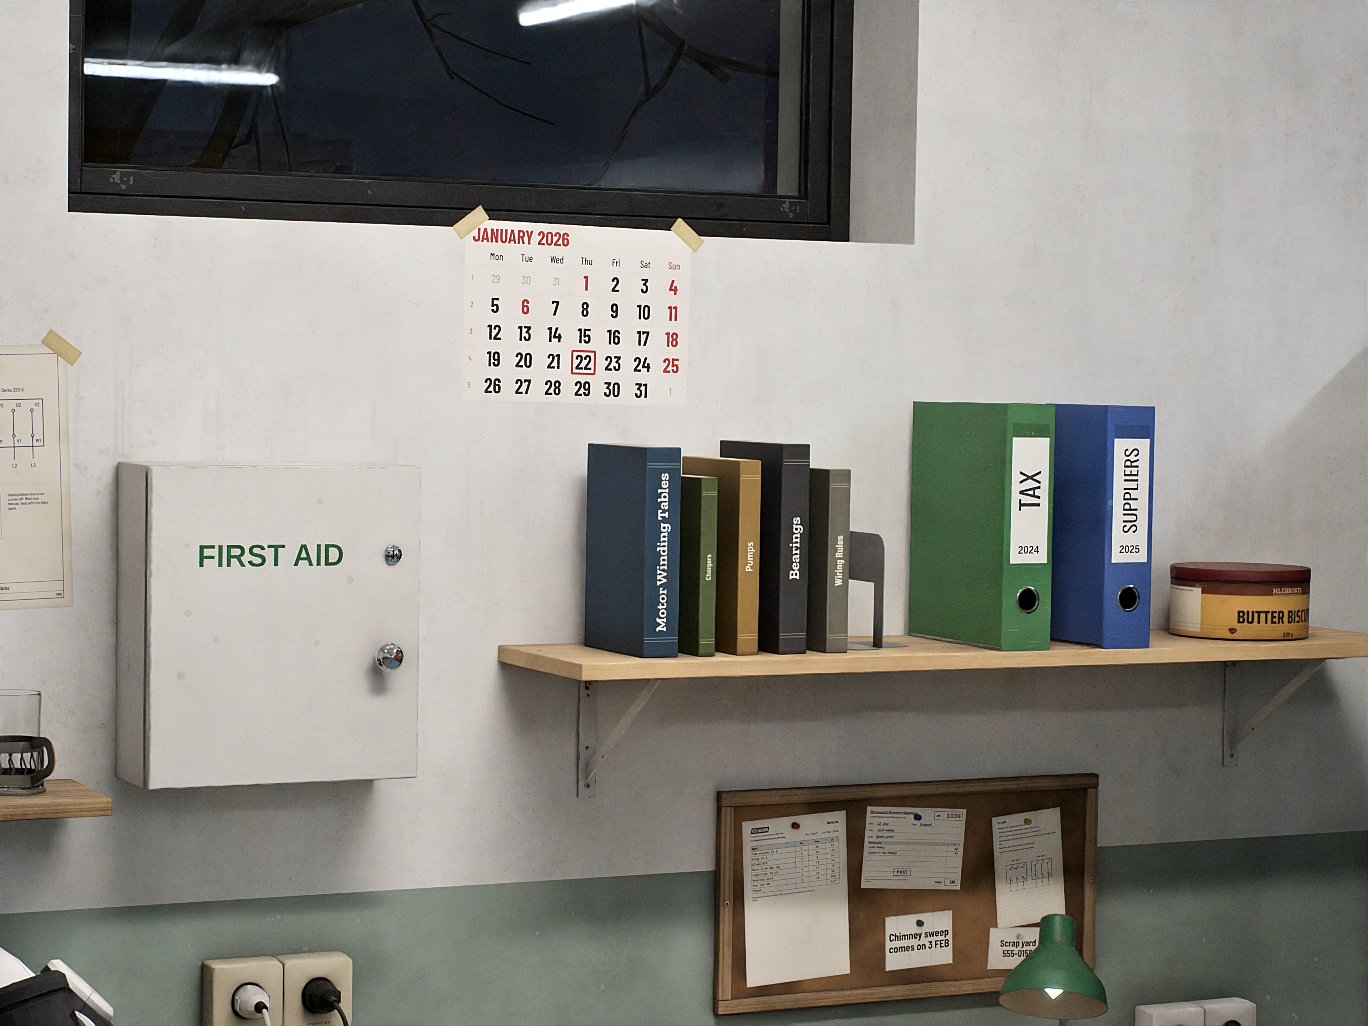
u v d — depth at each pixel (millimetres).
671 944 3891
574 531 3805
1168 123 4157
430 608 3727
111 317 3539
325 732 3536
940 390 4022
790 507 3696
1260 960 4291
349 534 3537
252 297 3611
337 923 3694
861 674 3991
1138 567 3870
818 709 3966
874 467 3985
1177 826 4219
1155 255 4158
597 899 3843
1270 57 4224
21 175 3486
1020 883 4097
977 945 4074
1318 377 4286
